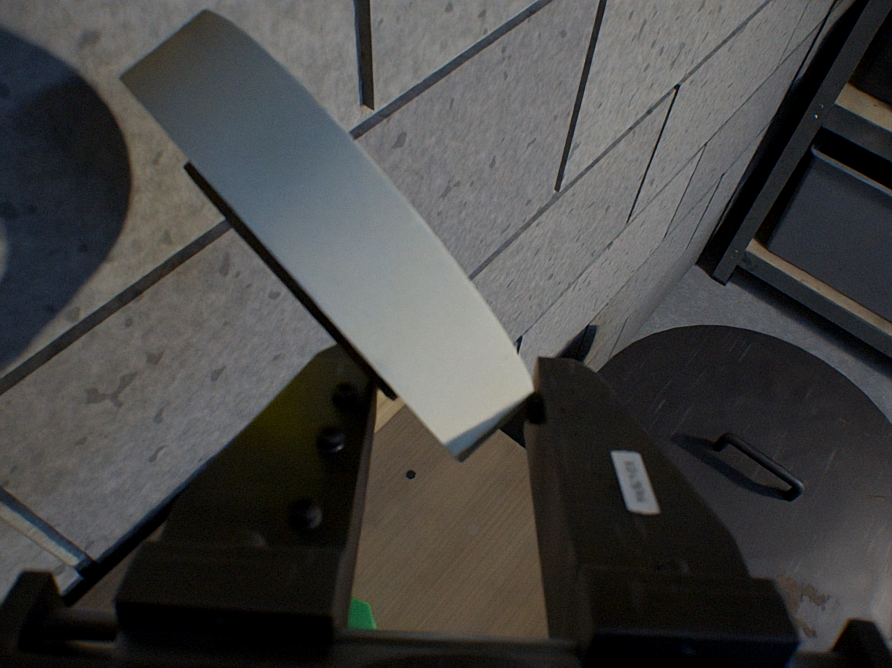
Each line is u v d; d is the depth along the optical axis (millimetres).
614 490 148
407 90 371
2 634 109
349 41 302
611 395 175
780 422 938
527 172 550
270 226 129
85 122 225
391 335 137
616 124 651
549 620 146
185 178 273
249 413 423
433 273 137
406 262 134
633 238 1004
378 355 137
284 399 163
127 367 312
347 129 336
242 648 112
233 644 113
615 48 543
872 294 1530
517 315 760
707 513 145
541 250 693
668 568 125
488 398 159
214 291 330
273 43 269
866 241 1454
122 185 251
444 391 148
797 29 1082
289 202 130
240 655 111
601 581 120
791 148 1401
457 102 405
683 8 613
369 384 170
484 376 153
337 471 145
